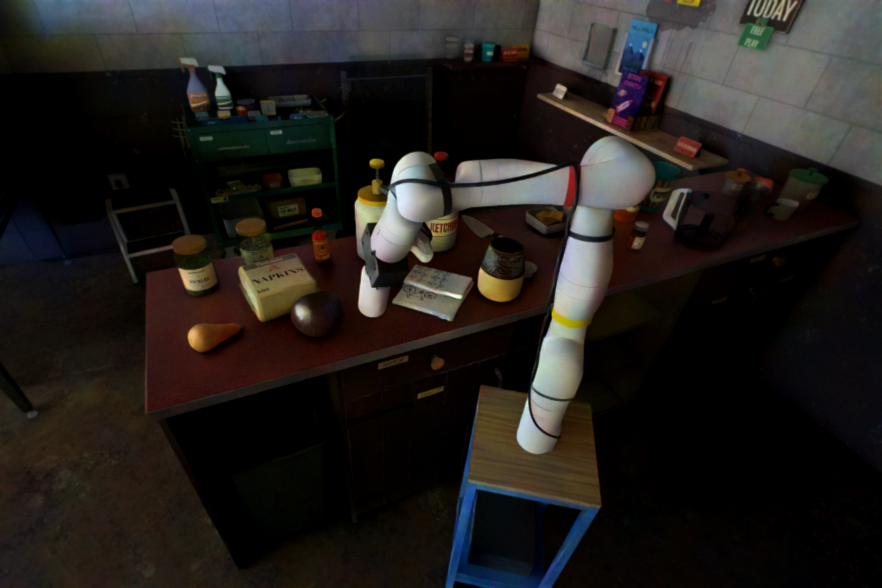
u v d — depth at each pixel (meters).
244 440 1.639
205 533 1.659
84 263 2.881
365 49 2.925
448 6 2.974
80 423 1.985
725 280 1.714
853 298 1.948
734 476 1.955
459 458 1.701
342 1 2.714
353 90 2.988
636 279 1.421
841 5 1.763
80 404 2.061
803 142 1.980
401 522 1.727
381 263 0.848
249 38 2.636
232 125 2.416
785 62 1.971
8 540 1.606
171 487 1.785
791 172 1.820
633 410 2.203
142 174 2.833
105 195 2.819
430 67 3.142
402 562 1.618
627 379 2.045
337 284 1.320
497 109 3.580
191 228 3.160
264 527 1.546
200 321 1.169
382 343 1.142
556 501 1.071
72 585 1.509
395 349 1.147
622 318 1.738
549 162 3.506
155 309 1.195
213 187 2.746
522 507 1.534
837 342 2.040
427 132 3.367
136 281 2.734
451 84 3.303
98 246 2.982
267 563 1.592
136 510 1.710
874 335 1.912
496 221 1.662
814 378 2.161
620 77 2.747
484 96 3.467
